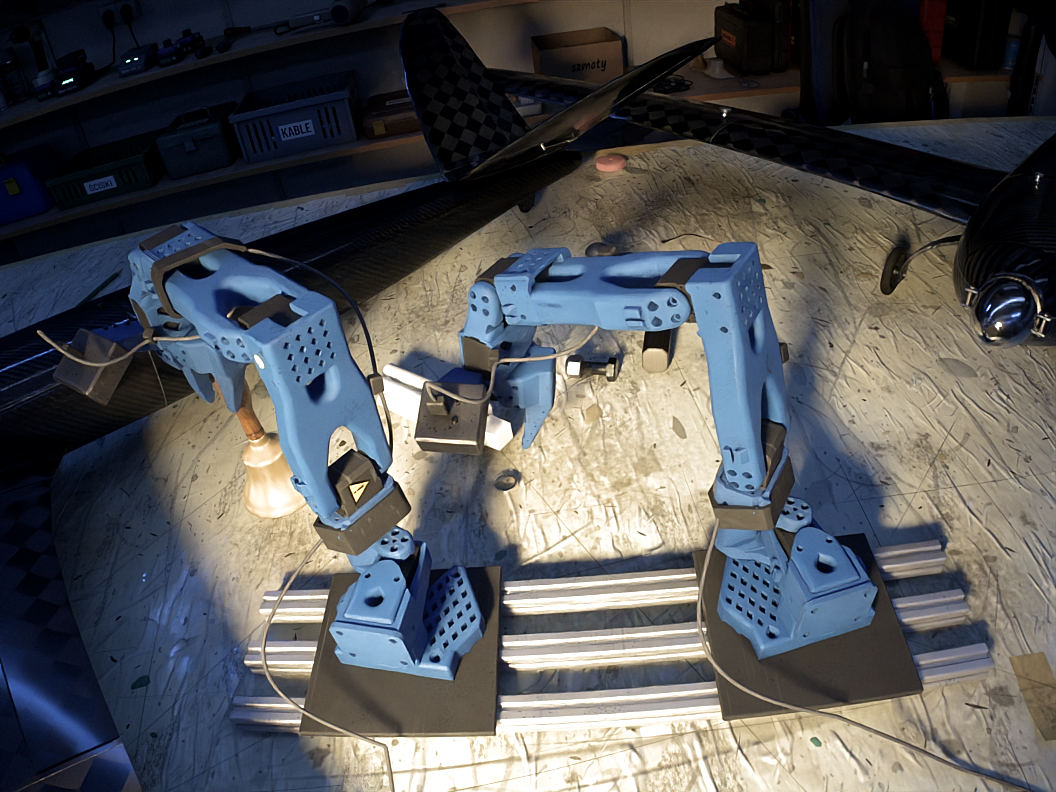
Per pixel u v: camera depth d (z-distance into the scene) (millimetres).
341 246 802
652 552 559
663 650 471
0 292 1146
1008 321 362
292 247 773
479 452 454
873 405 655
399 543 466
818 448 622
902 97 1683
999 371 667
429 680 464
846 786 393
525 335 501
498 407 721
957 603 456
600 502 607
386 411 451
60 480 711
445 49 1056
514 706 452
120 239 1231
